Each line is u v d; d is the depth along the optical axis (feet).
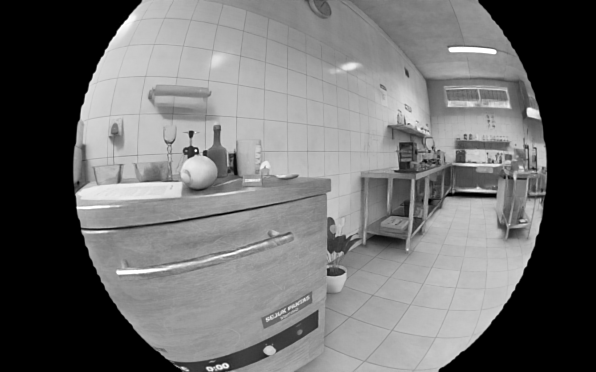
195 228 1.215
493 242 5.495
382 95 8.910
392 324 3.218
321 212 2.113
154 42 2.512
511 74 8.822
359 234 7.651
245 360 1.390
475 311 2.525
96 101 1.755
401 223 7.686
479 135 13.921
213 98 3.651
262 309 1.582
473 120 14.178
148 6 1.950
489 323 1.538
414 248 6.780
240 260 1.457
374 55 8.512
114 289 0.626
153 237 0.991
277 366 1.679
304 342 2.026
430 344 2.231
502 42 5.416
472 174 14.636
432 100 16.667
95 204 0.677
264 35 4.359
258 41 4.260
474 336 1.572
